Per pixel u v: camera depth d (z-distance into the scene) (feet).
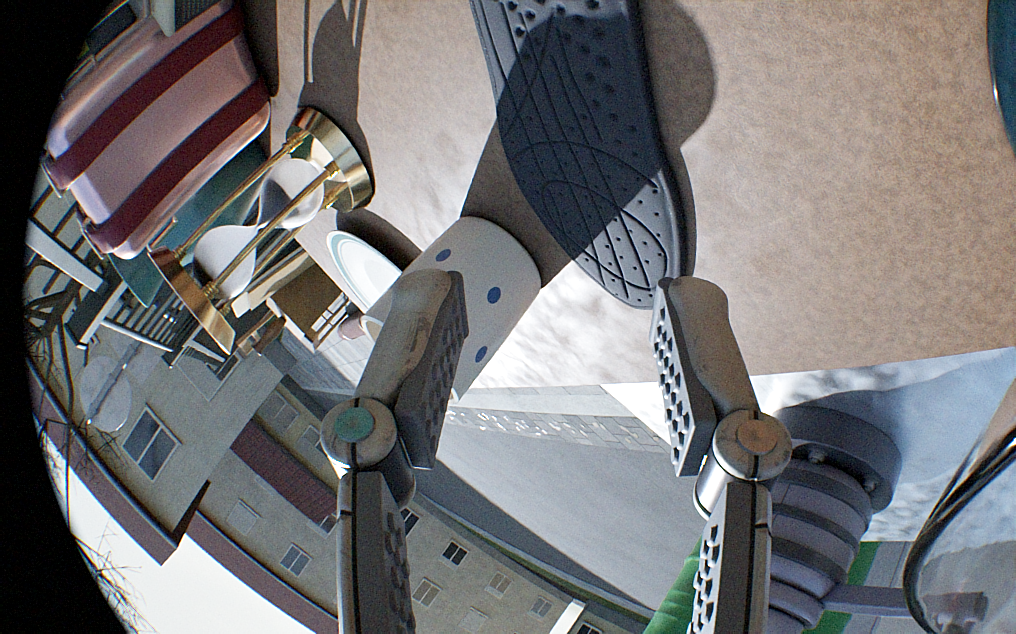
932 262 0.578
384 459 0.220
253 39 1.058
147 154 0.878
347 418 0.222
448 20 0.721
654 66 0.615
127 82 0.720
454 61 0.787
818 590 1.446
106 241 0.839
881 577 5.496
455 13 0.703
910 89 0.444
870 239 0.619
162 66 0.787
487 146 0.913
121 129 0.753
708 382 0.260
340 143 1.142
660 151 0.703
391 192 1.245
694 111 0.636
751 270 0.791
